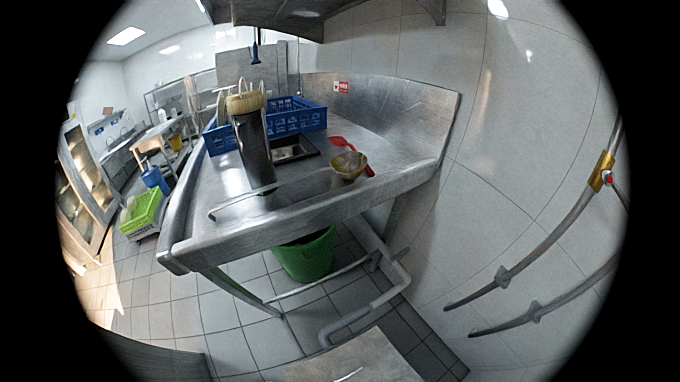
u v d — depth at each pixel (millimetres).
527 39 108
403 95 484
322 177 418
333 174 430
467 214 431
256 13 471
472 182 394
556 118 135
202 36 1907
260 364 480
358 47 582
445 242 533
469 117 342
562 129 128
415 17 313
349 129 706
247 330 633
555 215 175
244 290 456
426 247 629
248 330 635
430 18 280
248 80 1342
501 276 295
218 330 575
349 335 690
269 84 1490
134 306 369
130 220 762
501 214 324
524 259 231
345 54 673
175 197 277
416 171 413
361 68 627
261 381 392
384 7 370
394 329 708
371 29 476
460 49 270
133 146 965
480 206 384
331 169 376
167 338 360
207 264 226
